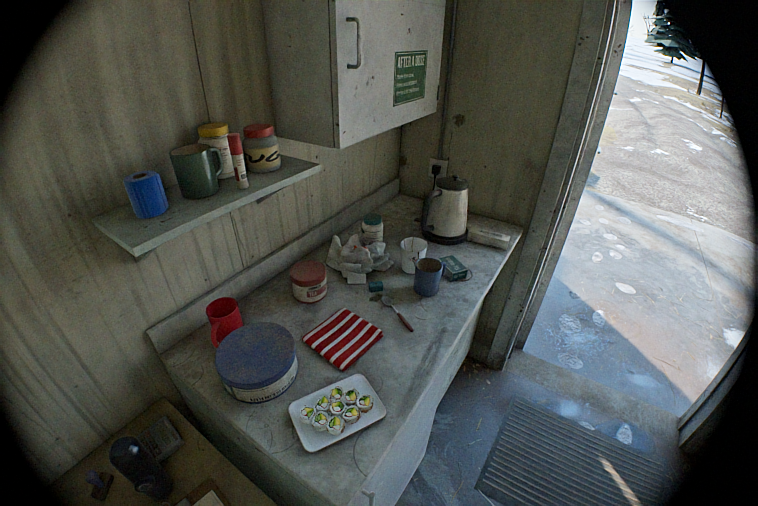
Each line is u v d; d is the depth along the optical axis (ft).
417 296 3.424
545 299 7.779
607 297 7.799
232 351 2.528
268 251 3.576
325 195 4.061
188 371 2.660
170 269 2.696
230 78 2.567
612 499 4.163
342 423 2.248
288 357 2.485
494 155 4.441
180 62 2.203
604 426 5.141
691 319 7.068
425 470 4.729
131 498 2.234
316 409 2.347
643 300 7.677
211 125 2.435
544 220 4.404
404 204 5.179
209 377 2.620
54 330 2.055
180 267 2.769
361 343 2.884
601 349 6.495
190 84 2.322
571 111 3.627
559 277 8.464
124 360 2.576
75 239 2.024
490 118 4.243
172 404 3.129
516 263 4.992
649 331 6.837
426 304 3.326
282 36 2.575
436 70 3.737
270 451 2.150
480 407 5.558
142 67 2.013
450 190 3.905
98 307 2.283
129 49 1.904
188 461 2.515
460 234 4.215
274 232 3.557
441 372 3.441
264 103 2.918
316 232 4.053
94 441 2.511
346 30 2.387
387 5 2.657
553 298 7.804
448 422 5.350
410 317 3.179
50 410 2.137
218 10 2.274
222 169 2.500
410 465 3.983
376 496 2.964
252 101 2.810
